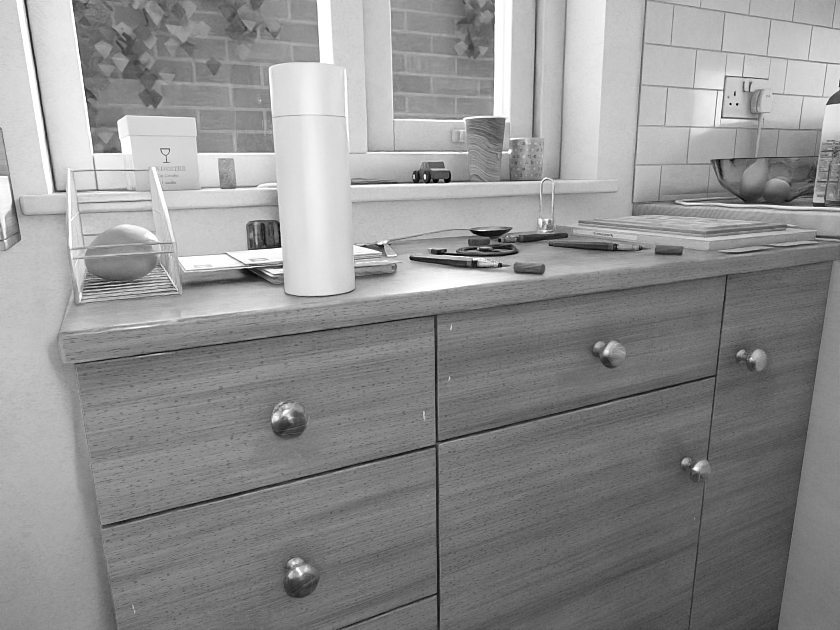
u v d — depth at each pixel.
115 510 0.497
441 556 0.667
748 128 1.362
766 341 0.859
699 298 0.774
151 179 0.735
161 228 0.679
